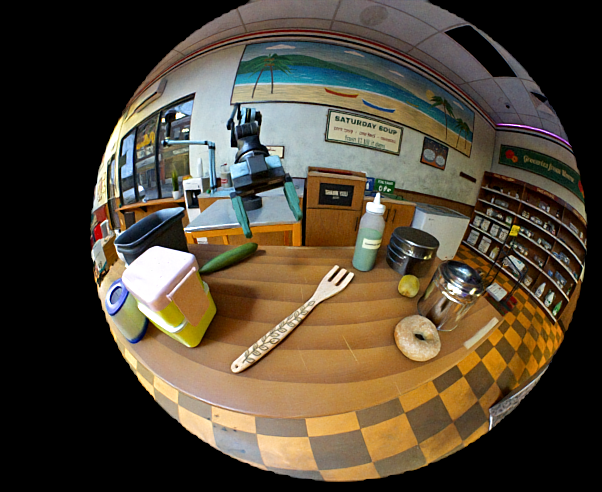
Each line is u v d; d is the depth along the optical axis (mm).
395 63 1256
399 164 2024
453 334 207
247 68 985
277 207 728
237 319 202
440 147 1986
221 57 731
